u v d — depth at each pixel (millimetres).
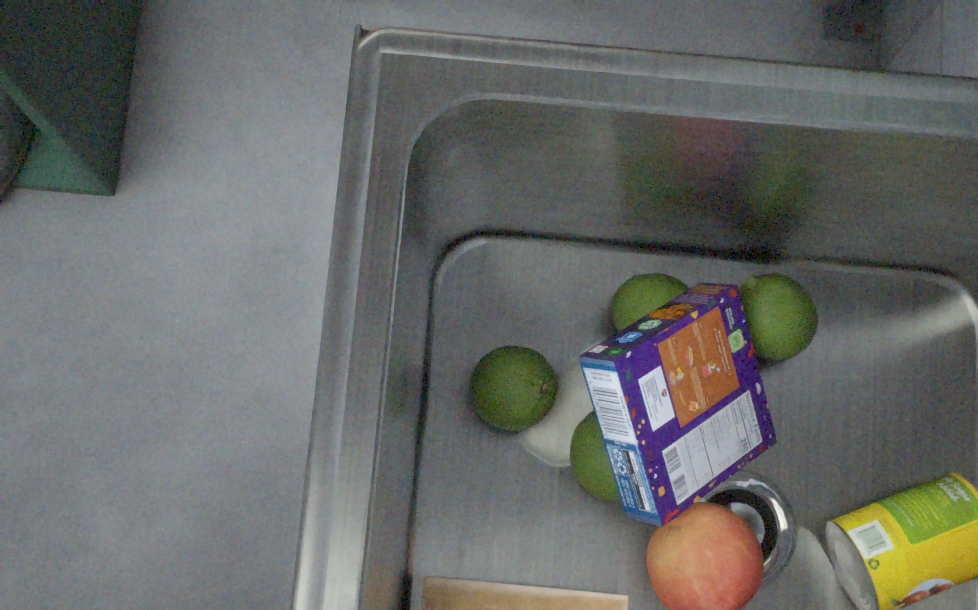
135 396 1627
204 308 1653
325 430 727
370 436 729
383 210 756
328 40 1733
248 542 1596
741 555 901
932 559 913
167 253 1666
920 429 1007
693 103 776
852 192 879
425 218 891
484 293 1017
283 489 1610
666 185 893
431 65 775
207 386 1633
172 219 1675
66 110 1462
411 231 816
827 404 1009
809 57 1751
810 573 982
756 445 958
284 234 1676
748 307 965
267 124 1706
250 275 1664
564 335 1012
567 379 1005
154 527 1595
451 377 1002
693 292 946
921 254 994
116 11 1621
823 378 1013
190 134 1699
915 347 1020
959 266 1008
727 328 930
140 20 1729
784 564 981
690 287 1024
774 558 982
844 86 781
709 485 930
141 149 1693
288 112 1710
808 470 998
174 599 1579
